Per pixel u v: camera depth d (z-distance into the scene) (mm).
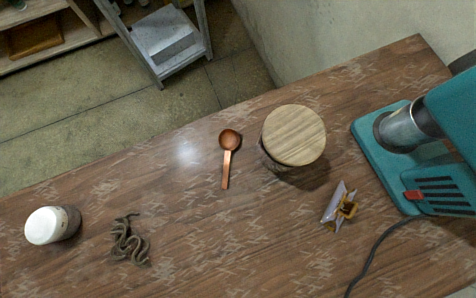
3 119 1512
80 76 1571
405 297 349
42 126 1478
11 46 1575
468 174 262
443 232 371
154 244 394
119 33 958
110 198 422
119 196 422
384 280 357
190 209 407
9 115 1518
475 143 233
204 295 367
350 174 407
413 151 390
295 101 454
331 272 365
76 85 1552
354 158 415
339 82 460
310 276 365
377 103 442
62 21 1625
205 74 1511
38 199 431
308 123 297
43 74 1596
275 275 369
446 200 302
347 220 385
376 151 394
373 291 354
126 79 1540
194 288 371
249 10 1388
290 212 395
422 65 459
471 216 279
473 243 364
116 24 923
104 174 436
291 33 1004
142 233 401
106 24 1590
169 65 1375
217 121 453
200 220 401
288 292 361
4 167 1412
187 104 1456
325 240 379
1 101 1554
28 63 1542
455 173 277
